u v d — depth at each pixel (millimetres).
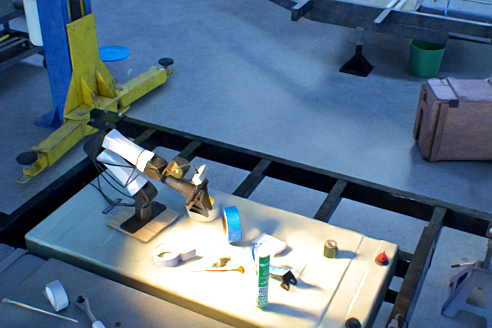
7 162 3801
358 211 3461
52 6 3783
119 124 3283
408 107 4555
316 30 5866
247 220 2444
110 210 2480
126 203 2521
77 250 2274
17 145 3973
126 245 2303
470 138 3834
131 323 1975
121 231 2371
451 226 2698
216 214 2445
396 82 4919
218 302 2069
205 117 4351
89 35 4028
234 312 2035
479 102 3704
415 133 4059
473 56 5412
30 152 3579
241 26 5910
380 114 4451
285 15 6205
